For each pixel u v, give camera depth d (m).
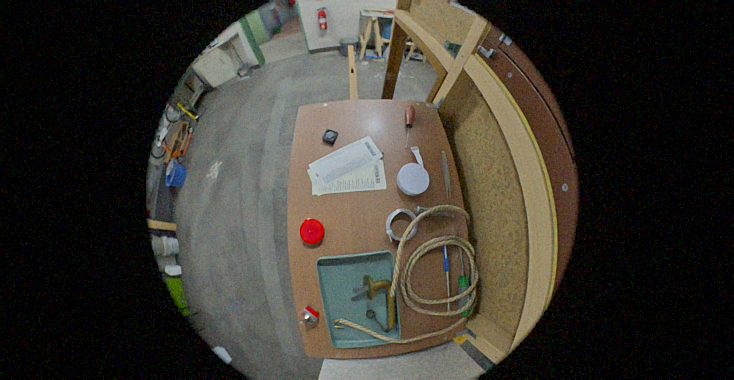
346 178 0.316
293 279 0.267
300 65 1.616
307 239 0.273
